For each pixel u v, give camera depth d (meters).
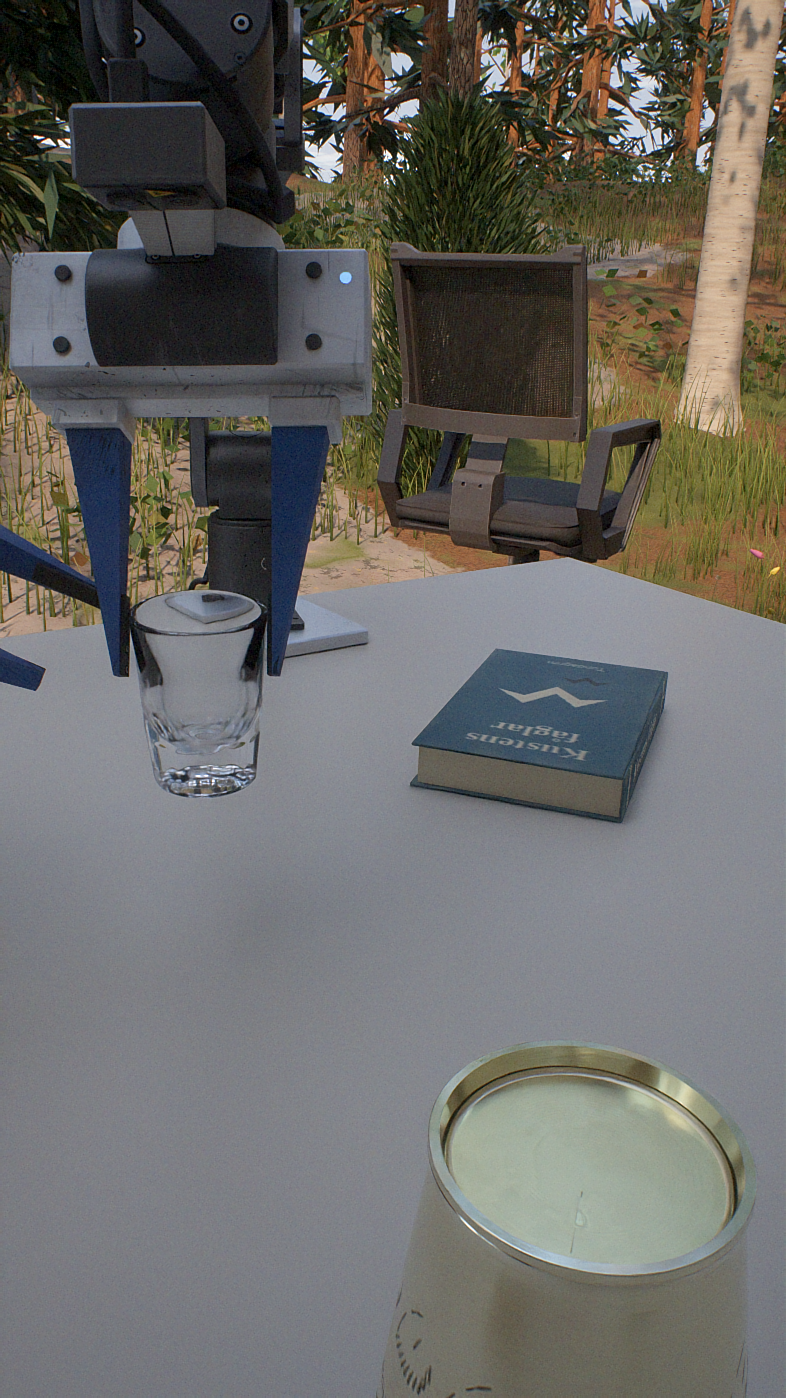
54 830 0.603
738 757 0.724
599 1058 0.243
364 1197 0.370
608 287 7.175
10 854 0.577
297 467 0.441
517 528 2.549
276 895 0.547
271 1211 0.363
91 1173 0.376
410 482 4.713
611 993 0.480
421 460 4.675
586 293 2.355
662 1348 0.195
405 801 0.649
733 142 6.178
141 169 0.348
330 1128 0.399
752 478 5.742
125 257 0.413
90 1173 0.376
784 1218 0.367
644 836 0.617
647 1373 0.195
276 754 0.707
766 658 0.918
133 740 0.721
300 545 0.440
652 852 0.600
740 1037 0.454
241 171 0.438
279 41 0.439
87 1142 0.389
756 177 6.243
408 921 0.528
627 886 0.565
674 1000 0.476
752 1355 0.319
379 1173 0.380
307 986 0.478
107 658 0.870
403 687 0.828
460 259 2.416
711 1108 0.228
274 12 0.447
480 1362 0.203
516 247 4.453
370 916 0.532
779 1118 0.411
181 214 0.393
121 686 0.813
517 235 4.321
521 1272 0.194
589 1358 0.194
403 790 0.663
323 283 0.427
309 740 0.729
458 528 2.615
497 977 0.488
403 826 0.619
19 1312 0.325
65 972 0.482
